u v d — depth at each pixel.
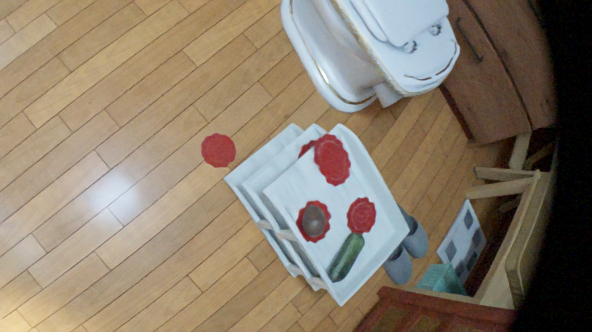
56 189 1.114
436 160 1.158
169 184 1.124
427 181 1.142
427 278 1.068
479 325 0.536
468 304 0.621
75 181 1.119
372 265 0.833
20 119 1.149
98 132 1.147
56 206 1.105
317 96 1.186
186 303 1.060
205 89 1.180
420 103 1.198
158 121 1.158
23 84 1.169
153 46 1.201
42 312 1.044
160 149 1.142
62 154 1.133
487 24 0.777
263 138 1.156
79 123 1.151
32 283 1.060
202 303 1.060
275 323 1.049
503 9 0.679
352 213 0.887
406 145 1.165
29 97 1.162
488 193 0.988
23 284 1.059
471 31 0.861
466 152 1.168
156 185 1.123
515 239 0.676
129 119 1.157
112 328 1.041
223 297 1.065
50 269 1.070
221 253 1.090
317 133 1.026
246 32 1.220
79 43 1.198
